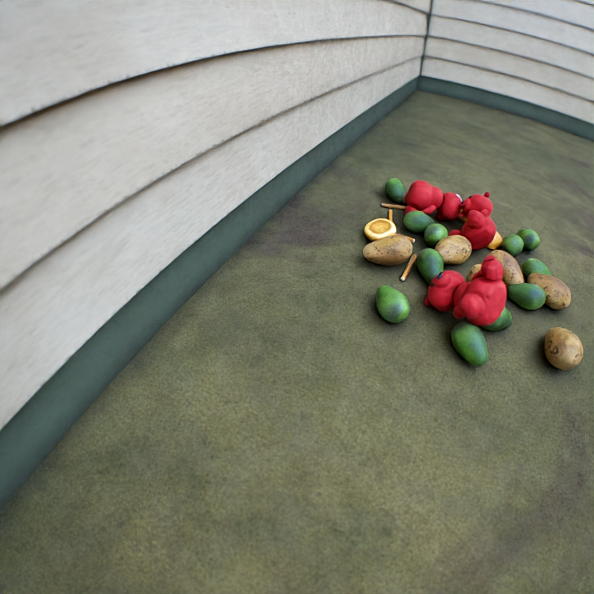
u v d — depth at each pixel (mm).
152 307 565
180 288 622
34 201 306
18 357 342
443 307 615
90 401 486
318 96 856
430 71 2094
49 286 363
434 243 762
